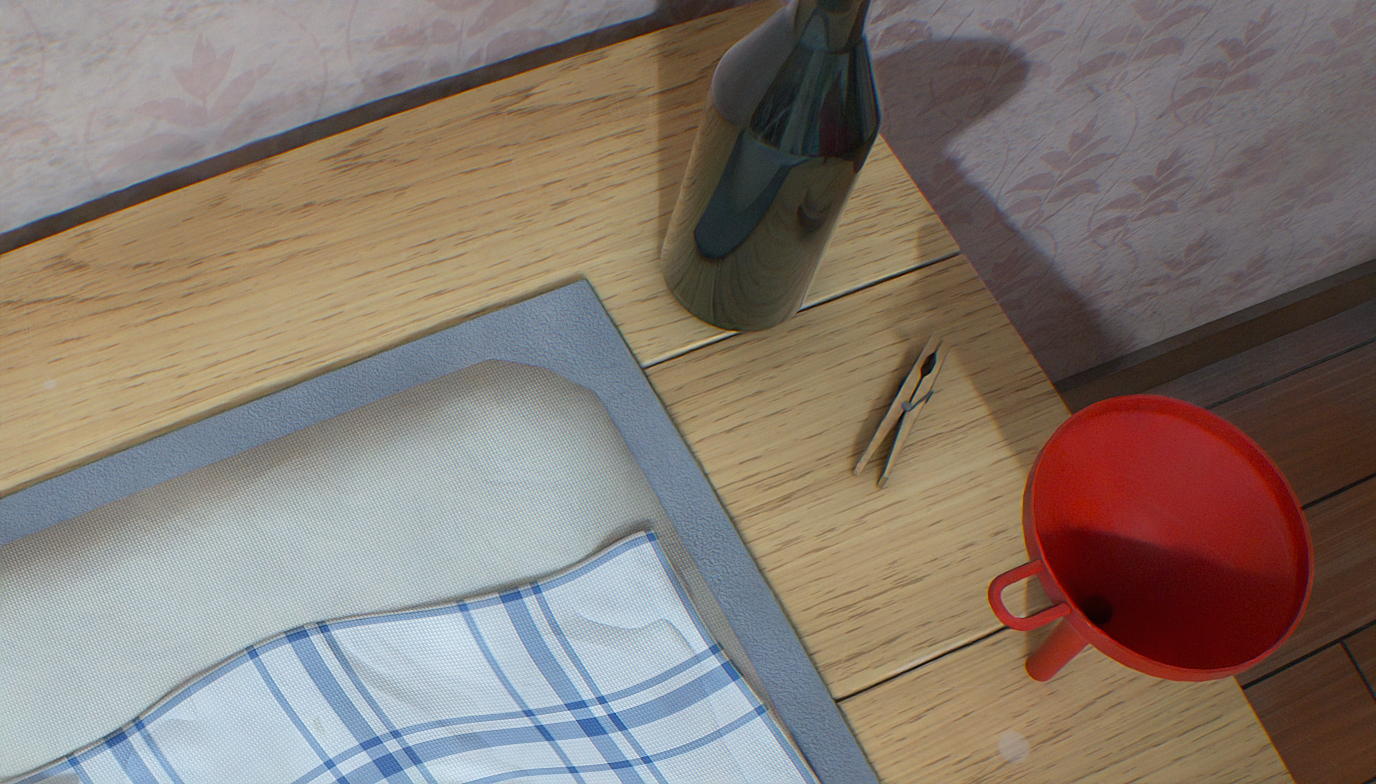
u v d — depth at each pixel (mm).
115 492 672
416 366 687
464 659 644
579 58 740
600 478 668
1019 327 1305
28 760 635
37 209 729
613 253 707
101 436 685
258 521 664
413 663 643
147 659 647
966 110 958
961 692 645
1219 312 1461
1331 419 1533
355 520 663
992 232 1126
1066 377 1456
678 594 649
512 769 628
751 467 675
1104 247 1224
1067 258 1216
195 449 677
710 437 680
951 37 878
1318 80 1091
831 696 641
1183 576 573
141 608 653
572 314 693
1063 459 559
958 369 688
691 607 647
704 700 636
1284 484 539
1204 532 566
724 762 629
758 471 675
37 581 659
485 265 706
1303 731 1435
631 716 635
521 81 736
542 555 657
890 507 669
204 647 648
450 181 720
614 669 640
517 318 693
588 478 668
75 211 741
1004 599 656
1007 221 1119
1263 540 550
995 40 897
